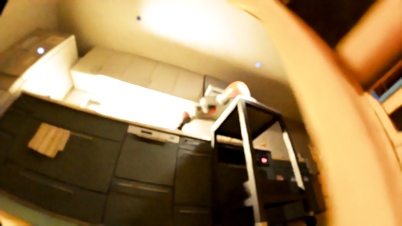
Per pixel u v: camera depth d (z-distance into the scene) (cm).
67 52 120.9
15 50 67.1
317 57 9.0
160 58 216.6
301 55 10.4
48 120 73.3
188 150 121.8
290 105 324.2
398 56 22.0
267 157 158.1
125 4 143.6
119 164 88.5
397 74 62.1
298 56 10.7
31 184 47.0
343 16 17.7
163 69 210.5
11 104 58.2
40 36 92.7
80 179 68.6
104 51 176.4
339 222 5.1
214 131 125.3
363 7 15.7
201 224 89.4
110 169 83.2
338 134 6.7
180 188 99.5
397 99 38.4
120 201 75.0
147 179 92.4
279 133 303.7
